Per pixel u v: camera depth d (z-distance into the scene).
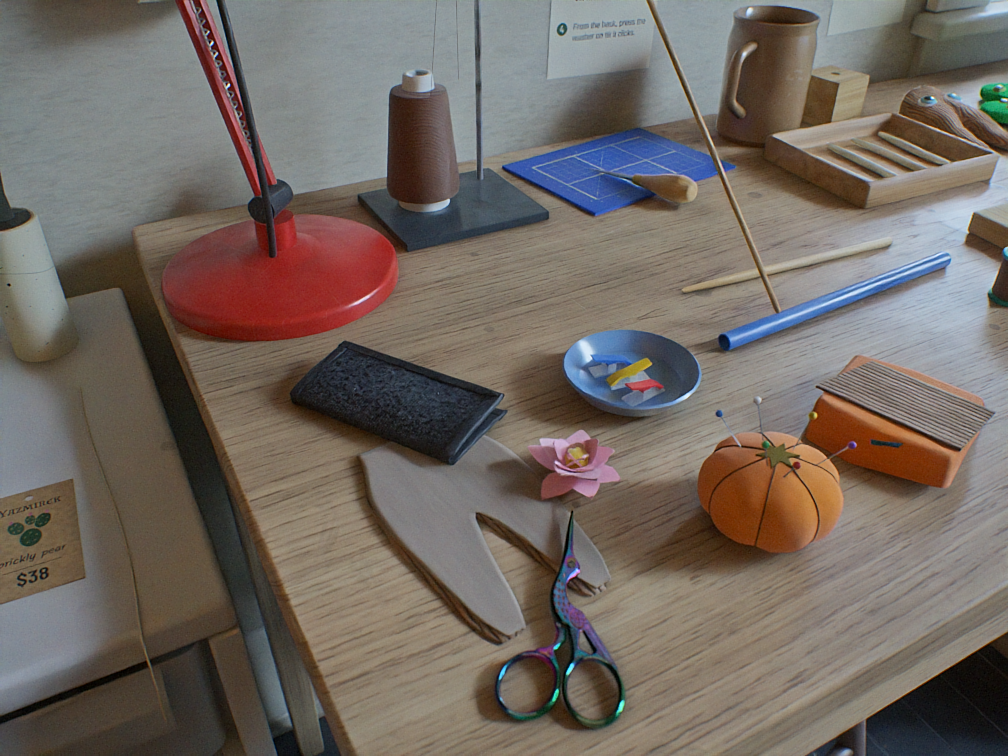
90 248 0.730
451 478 0.455
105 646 0.432
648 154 0.837
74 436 0.564
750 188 0.779
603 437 0.488
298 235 0.633
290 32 0.717
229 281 0.591
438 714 0.345
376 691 0.353
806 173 0.791
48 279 0.612
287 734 1.151
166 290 0.593
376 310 0.600
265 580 0.914
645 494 0.450
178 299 0.582
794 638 0.376
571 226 0.712
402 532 0.423
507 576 0.404
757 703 0.350
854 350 0.563
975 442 0.487
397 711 0.346
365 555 0.414
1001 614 0.492
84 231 0.720
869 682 0.377
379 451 0.472
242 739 0.520
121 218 0.729
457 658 0.367
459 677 0.359
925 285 0.635
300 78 0.741
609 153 0.839
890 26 1.053
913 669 0.464
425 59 0.787
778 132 0.852
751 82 0.830
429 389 0.499
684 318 0.594
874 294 0.624
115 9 0.646
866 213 0.738
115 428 0.571
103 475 0.531
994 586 0.401
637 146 0.855
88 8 0.637
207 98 0.712
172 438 0.566
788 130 0.856
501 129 0.864
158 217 0.744
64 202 0.700
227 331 0.565
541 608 0.389
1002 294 0.610
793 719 0.354
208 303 0.575
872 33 1.045
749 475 0.405
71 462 0.543
